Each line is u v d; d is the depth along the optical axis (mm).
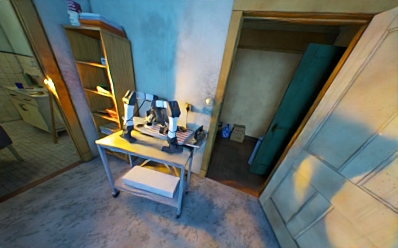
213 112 1250
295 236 958
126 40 1196
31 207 1055
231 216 1269
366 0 665
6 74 2050
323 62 1188
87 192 1253
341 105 781
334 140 791
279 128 1506
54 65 1116
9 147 1352
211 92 1189
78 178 1383
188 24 1018
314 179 873
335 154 775
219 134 3261
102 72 1494
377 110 620
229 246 1030
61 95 1215
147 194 1140
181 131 1251
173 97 1361
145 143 1007
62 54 1156
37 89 1904
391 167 551
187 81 1227
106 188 1327
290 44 2177
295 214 986
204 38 1020
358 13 695
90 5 1249
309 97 1344
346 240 665
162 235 1024
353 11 695
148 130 1147
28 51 1931
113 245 918
